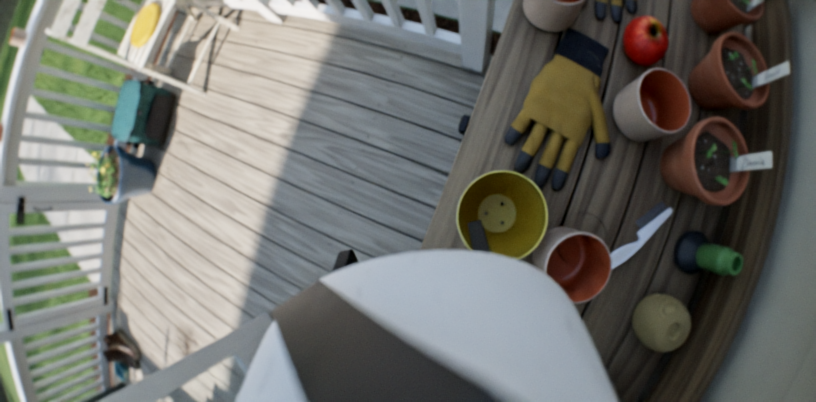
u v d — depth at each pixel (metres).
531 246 0.330
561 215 0.384
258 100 1.415
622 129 0.352
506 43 0.396
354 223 1.318
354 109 1.320
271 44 1.406
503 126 0.398
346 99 1.327
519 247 0.349
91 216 1.754
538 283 0.053
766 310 0.237
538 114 0.373
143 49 1.060
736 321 0.251
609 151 0.362
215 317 1.475
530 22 0.389
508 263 0.057
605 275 0.307
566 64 0.365
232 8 1.467
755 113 0.297
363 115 1.312
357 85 1.318
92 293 1.780
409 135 1.276
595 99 0.359
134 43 1.044
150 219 1.578
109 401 0.524
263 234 1.405
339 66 1.345
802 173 0.225
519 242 0.359
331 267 1.339
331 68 1.342
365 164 1.310
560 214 0.384
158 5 1.034
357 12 1.157
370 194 1.306
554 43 0.383
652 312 0.312
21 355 0.890
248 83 1.429
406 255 0.061
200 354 0.923
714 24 0.301
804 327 0.168
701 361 0.278
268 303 1.403
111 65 1.237
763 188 0.264
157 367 1.609
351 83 1.323
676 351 0.336
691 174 0.269
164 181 1.549
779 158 0.240
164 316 1.570
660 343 0.292
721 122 0.257
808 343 0.154
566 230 0.333
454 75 1.241
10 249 0.842
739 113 0.340
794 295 0.199
